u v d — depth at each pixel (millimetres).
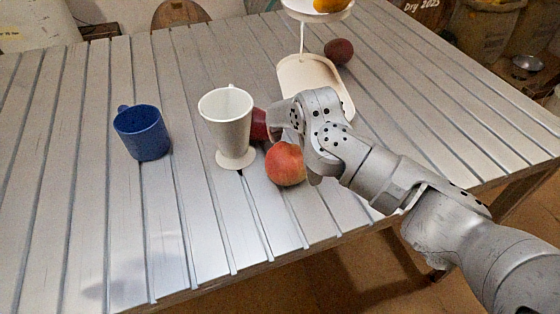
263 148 641
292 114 353
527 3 2099
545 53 2410
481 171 583
